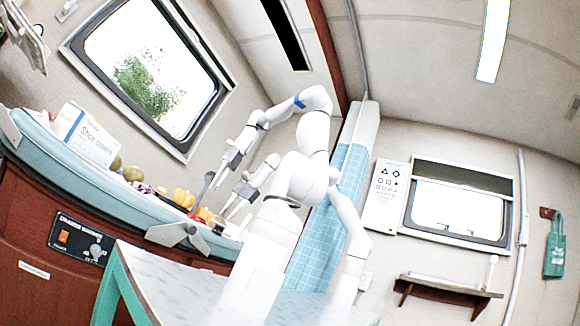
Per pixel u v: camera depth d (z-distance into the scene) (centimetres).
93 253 38.3
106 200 40.4
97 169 41.7
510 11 48.5
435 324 89.3
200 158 146.7
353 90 167.8
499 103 100.1
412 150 153.2
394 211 133.1
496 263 87.9
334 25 121.9
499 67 80.8
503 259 86.1
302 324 38.4
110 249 44.3
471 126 132.9
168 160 124.7
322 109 75.1
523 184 96.3
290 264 120.2
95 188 37.7
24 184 22.9
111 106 86.5
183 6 100.0
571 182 66.8
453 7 71.8
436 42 97.0
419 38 101.4
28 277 20.2
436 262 109.3
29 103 45.8
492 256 84.8
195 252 70.6
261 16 120.1
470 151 131.4
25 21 13.9
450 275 100.9
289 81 168.8
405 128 164.6
